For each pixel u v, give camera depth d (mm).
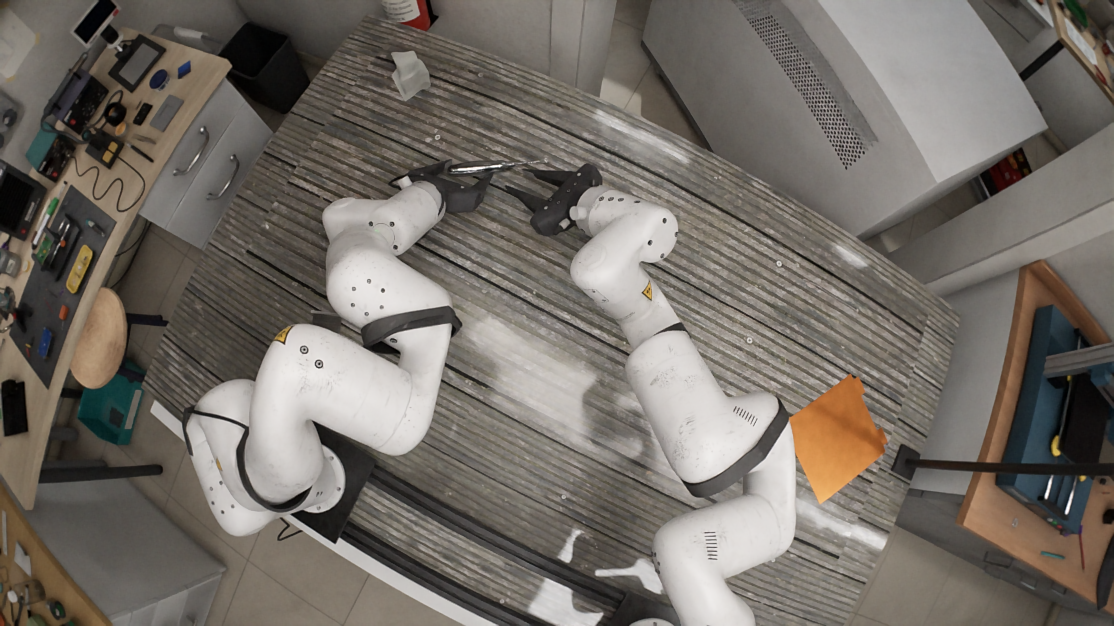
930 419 951
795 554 911
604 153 1030
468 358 965
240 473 499
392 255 562
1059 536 744
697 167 1029
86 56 922
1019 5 1081
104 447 1615
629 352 969
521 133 1035
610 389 959
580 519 923
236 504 585
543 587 903
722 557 494
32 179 936
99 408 1627
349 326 974
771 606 894
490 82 1055
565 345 970
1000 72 872
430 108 1044
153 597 1109
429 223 786
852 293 991
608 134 1037
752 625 486
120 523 1306
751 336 975
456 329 590
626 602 864
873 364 968
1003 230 892
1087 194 594
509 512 924
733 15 1180
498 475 934
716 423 507
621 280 663
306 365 443
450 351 967
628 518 924
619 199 705
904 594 1554
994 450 781
